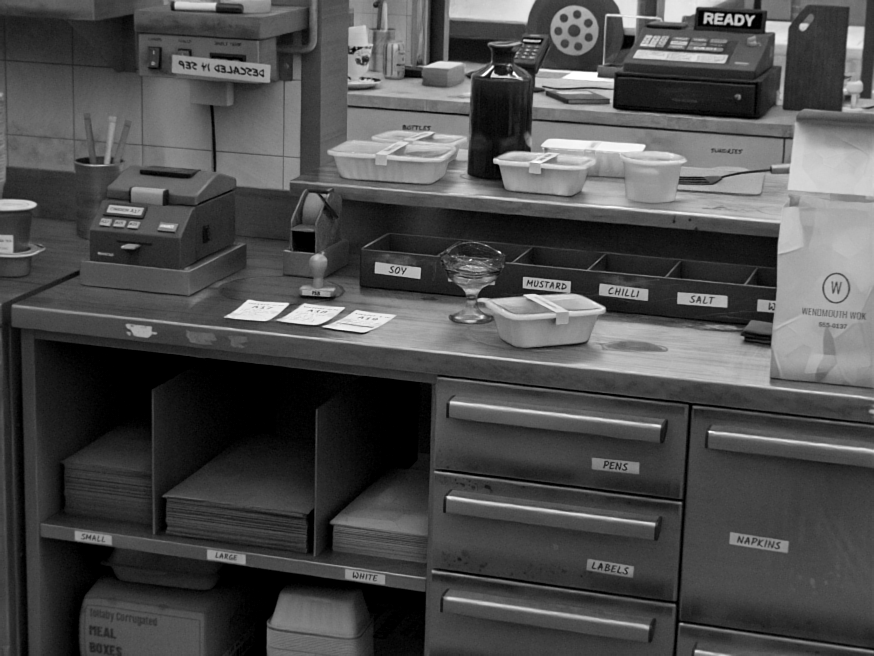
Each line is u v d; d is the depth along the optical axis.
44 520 3.472
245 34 3.567
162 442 3.413
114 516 3.478
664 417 3.035
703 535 3.059
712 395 3.002
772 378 3.015
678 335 3.255
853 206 3.025
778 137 5.803
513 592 3.178
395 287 3.505
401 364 3.143
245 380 3.753
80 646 3.576
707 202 3.599
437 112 6.213
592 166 3.825
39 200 4.046
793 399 2.966
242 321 3.262
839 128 3.059
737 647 3.085
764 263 3.629
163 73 3.638
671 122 5.411
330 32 3.843
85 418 3.586
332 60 3.869
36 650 3.511
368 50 5.762
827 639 3.039
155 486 3.403
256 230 3.917
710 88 5.397
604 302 3.396
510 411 3.071
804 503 3.000
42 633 3.508
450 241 3.620
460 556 3.191
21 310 3.328
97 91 3.968
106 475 3.465
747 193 3.674
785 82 5.579
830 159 3.052
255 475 3.507
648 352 3.144
